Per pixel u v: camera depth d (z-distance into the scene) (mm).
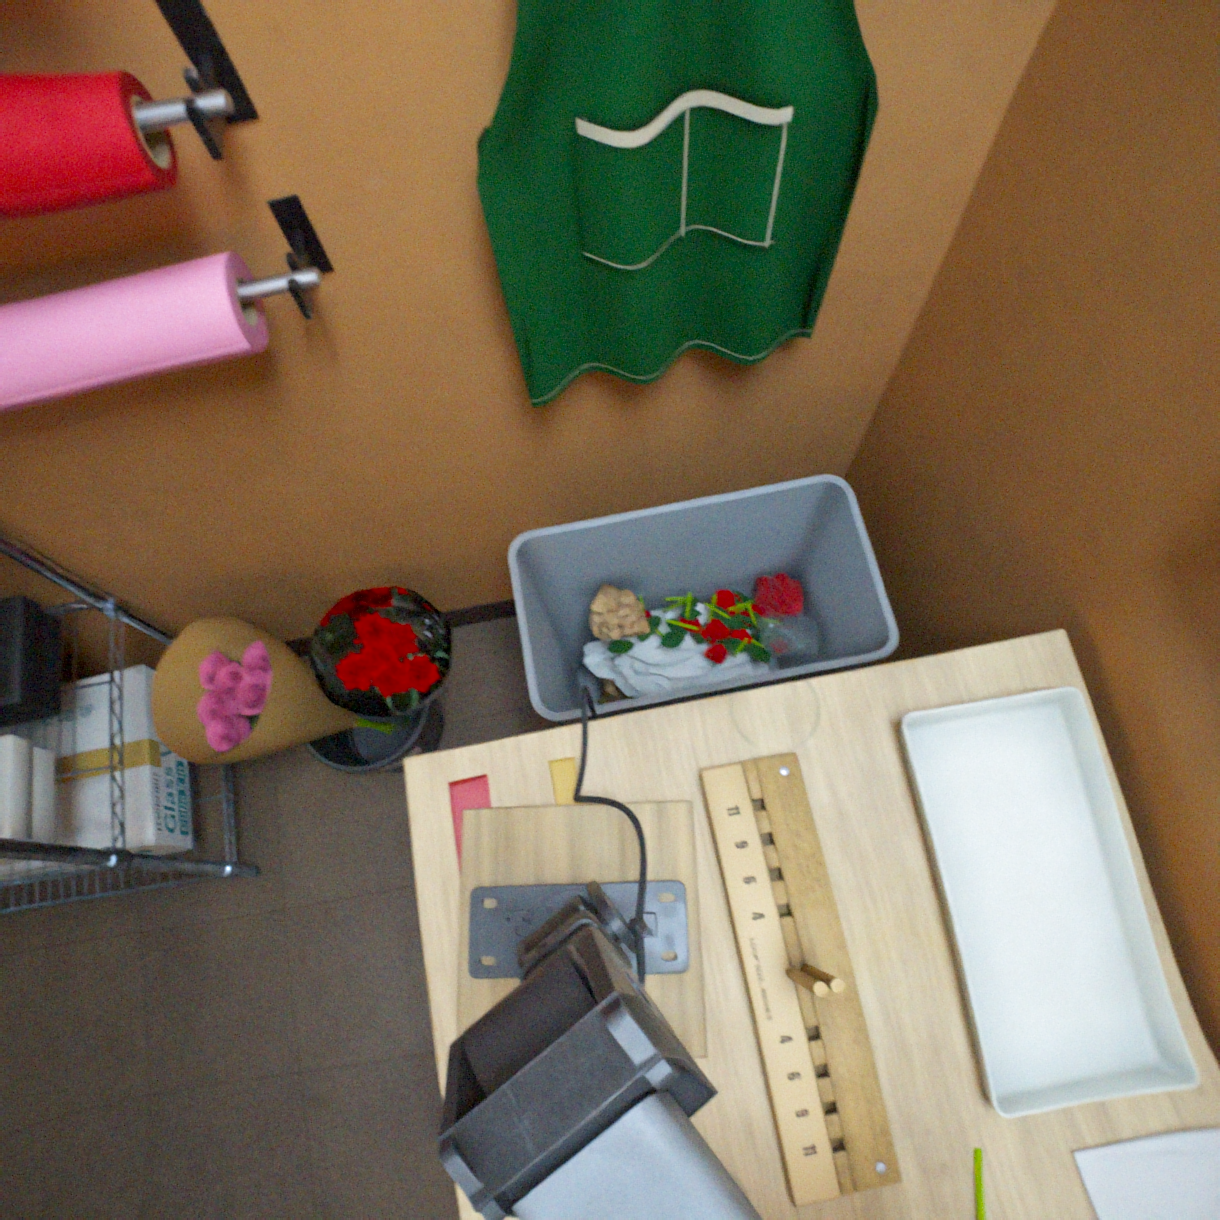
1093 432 730
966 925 716
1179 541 642
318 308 834
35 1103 1502
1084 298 699
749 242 769
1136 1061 672
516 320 814
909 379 1103
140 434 962
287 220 718
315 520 1239
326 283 804
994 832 741
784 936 702
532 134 648
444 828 764
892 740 775
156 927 1598
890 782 763
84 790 1410
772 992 687
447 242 786
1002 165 774
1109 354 682
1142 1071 664
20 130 507
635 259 756
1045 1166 654
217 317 676
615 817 749
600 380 1041
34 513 1065
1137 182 601
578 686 1720
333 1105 1485
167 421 951
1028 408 830
